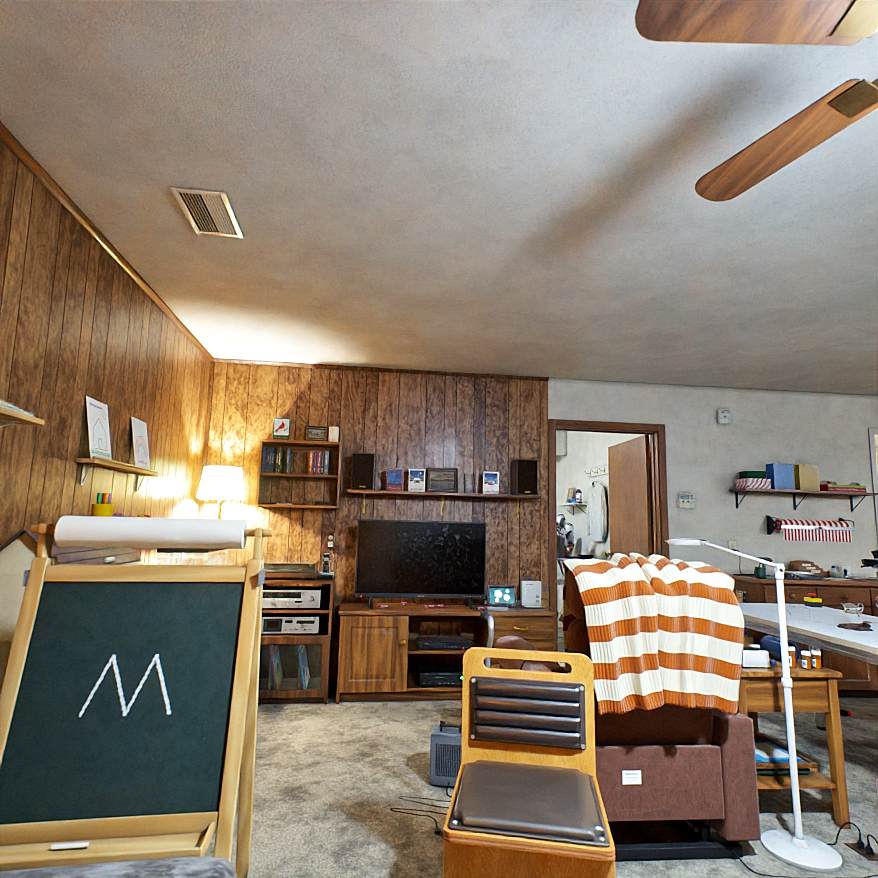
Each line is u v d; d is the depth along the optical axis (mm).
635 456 5307
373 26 1491
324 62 1610
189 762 1425
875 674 4463
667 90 1684
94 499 2705
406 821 2436
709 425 5072
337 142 1939
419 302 3311
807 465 4980
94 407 2649
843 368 4464
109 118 1867
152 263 2905
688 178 2095
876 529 5136
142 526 1553
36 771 1382
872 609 4534
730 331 3684
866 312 3334
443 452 4735
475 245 2620
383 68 1624
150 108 1814
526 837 1546
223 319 3686
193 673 1486
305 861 2147
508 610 4236
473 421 4801
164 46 1579
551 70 1617
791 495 5079
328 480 4585
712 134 1865
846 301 3181
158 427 3493
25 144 2016
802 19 1171
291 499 4529
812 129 1482
